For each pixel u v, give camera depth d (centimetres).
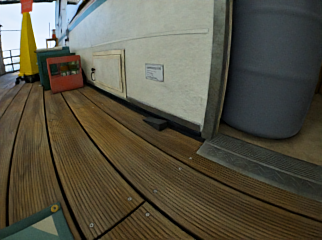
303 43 27.0
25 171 22.8
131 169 31.4
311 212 14.2
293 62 29.8
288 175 25.1
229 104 48.8
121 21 61.7
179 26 41.4
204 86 41.3
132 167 32.1
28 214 13.6
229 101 48.6
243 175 28.6
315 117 55.8
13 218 11.3
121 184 26.5
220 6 30.6
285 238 11.9
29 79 131.3
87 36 98.9
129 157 35.7
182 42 42.4
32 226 11.8
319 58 28.1
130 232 16.4
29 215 13.5
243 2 34.7
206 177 29.3
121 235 15.7
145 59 56.2
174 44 44.7
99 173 28.7
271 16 29.4
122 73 69.8
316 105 75.1
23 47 120.4
